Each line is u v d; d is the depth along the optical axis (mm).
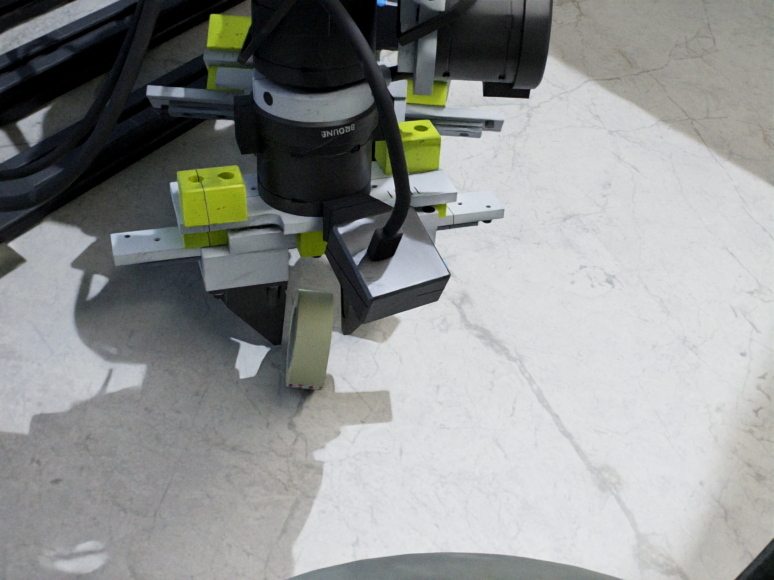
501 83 491
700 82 898
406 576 275
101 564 502
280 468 558
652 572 562
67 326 591
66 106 714
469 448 592
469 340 647
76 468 534
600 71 878
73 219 646
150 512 526
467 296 671
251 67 593
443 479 575
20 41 749
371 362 619
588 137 812
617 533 574
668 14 965
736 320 708
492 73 467
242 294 534
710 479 613
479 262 694
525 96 496
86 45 714
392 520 551
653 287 713
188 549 517
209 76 593
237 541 525
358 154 497
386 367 619
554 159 785
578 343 664
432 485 571
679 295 713
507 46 454
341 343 624
